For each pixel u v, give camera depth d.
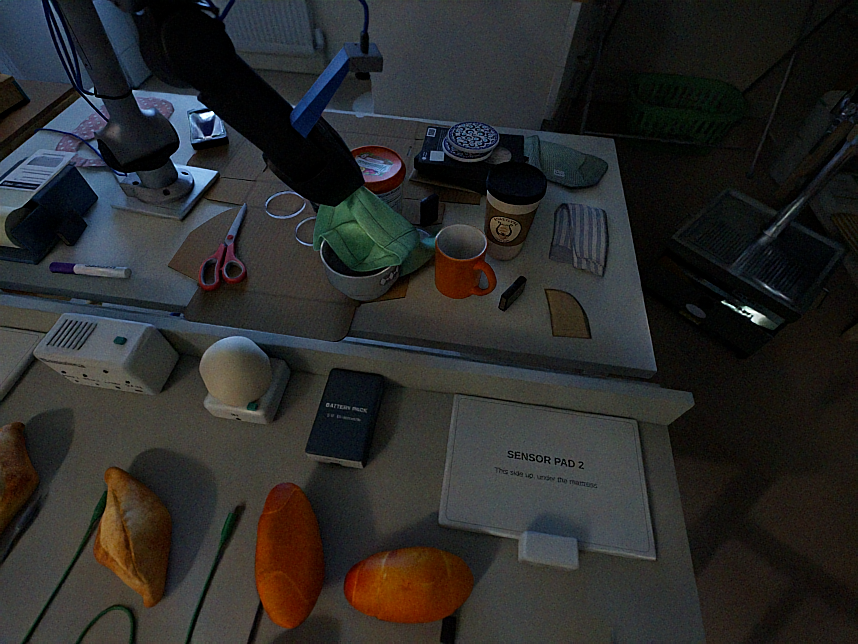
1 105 0.959
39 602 0.441
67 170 0.745
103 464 0.525
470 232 0.661
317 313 0.664
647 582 0.466
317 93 0.459
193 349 0.598
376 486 0.518
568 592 0.459
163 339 0.569
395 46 1.332
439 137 0.845
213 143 0.907
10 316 0.600
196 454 0.535
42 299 0.671
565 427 0.556
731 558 1.136
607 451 0.539
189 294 0.683
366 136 0.951
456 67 1.306
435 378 0.559
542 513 0.494
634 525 0.489
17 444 0.516
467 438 0.545
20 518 0.487
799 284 1.328
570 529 0.485
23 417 0.558
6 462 0.491
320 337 0.638
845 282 1.731
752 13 2.091
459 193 0.842
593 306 0.688
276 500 0.459
